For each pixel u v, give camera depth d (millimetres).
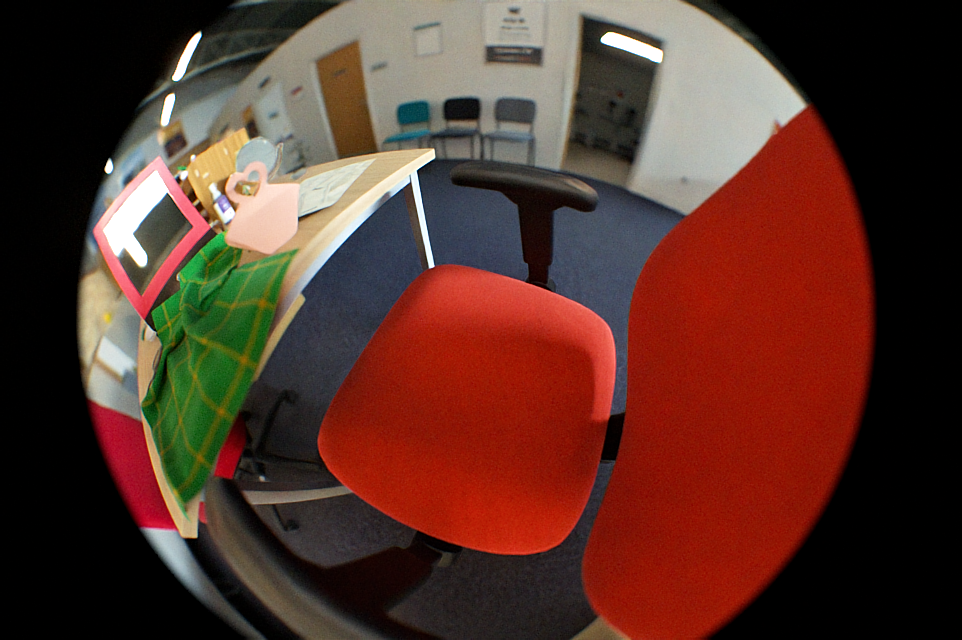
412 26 931
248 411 702
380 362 344
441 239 1375
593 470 249
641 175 1858
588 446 265
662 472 110
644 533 81
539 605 307
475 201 1678
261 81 1075
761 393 56
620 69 2319
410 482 234
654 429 152
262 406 733
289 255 203
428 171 2176
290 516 460
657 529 74
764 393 54
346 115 2041
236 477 419
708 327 126
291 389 803
